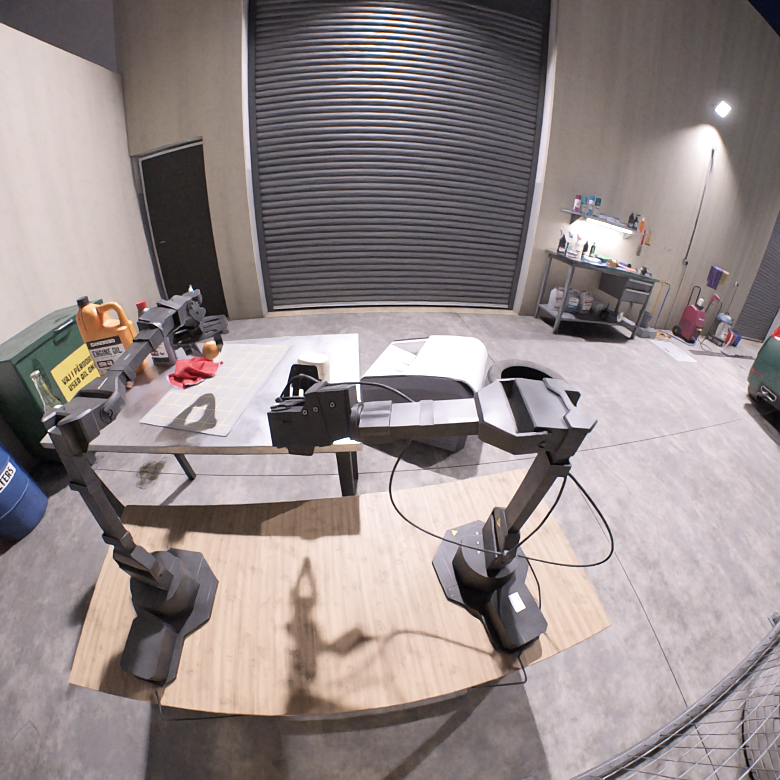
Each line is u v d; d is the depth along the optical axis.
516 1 1.360
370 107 2.128
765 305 3.903
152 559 0.376
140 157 1.979
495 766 0.482
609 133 2.109
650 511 1.234
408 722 0.624
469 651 0.422
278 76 1.808
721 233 2.737
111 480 1.277
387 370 1.749
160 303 0.476
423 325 3.040
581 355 2.696
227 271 2.794
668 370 2.597
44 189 1.048
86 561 0.878
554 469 0.337
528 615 0.429
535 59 1.784
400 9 1.477
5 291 0.946
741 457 1.480
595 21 1.308
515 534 0.435
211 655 0.378
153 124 1.700
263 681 0.359
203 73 1.526
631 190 2.505
